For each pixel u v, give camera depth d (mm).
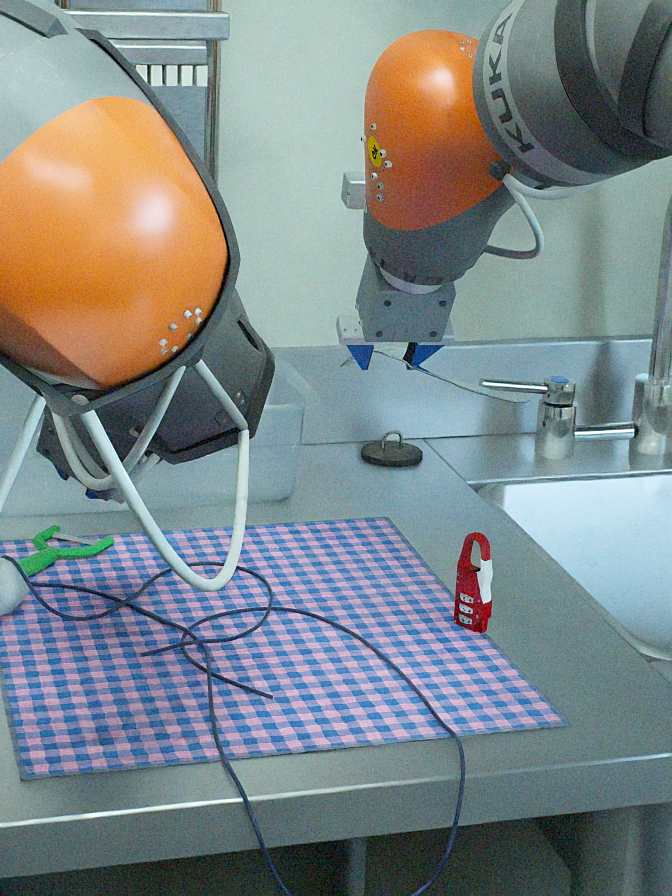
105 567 1500
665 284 1804
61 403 769
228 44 1698
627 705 1301
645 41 927
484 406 1871
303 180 1761
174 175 733
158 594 1451
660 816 1430
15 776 1165
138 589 1459
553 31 1110
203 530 1589
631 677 1345
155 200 723
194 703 1272
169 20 1538
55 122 711
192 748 1209
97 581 1471
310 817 1170
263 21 1700
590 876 1295
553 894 2127
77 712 1251
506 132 1168
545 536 1777
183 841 1149
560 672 1348
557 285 1874
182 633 1383
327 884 2033
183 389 1039
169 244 729
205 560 1524
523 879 2107
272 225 1767
